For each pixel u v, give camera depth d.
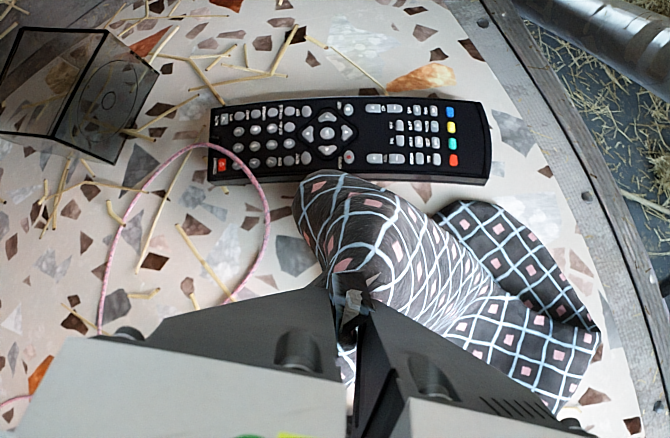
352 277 0.119
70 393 0.065
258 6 0.253
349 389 0.298
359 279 0.119
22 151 0.310
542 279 0.255
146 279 0.311
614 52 0.234
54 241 0.319
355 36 0.248
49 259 0.323
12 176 0.316
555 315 0.258
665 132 0.924
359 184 0.153
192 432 0.064
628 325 0.254
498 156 0.250
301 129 0.252
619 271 0.248
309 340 0.094
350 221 0.136
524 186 0.251
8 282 0.334
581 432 0.082
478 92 0.242
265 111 0.253
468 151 0.235
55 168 0.308
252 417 0.067
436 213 0.264
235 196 0.288
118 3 0.269
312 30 0.252
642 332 0.252
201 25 0.264
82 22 0.278
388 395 0.091
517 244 0.254
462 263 0.197
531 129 0.241
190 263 0.302
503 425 0.075
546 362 0.251
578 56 0.932
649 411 0.260
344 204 0.143
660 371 0.254
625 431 0.266
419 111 0.235
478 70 0.238
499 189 0.255
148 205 0.300
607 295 0.253
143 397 0.066
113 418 0.063
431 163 0.241
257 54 0.263
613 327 0.256
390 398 0.089
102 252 0.313
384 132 0.243
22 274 0.330
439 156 0.239
